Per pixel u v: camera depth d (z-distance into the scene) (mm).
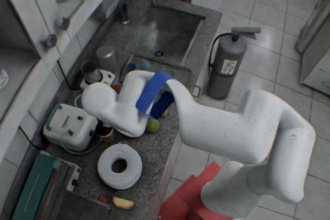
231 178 743
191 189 1047
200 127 440
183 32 1392
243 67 2260
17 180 866
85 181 962
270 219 1927
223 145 435
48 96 919
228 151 438
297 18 2570
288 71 2314
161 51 1379
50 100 944
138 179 986
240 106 449
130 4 1221
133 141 1022
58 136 897
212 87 2009
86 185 959
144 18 1244
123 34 1158
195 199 1038
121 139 1019
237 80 2213
